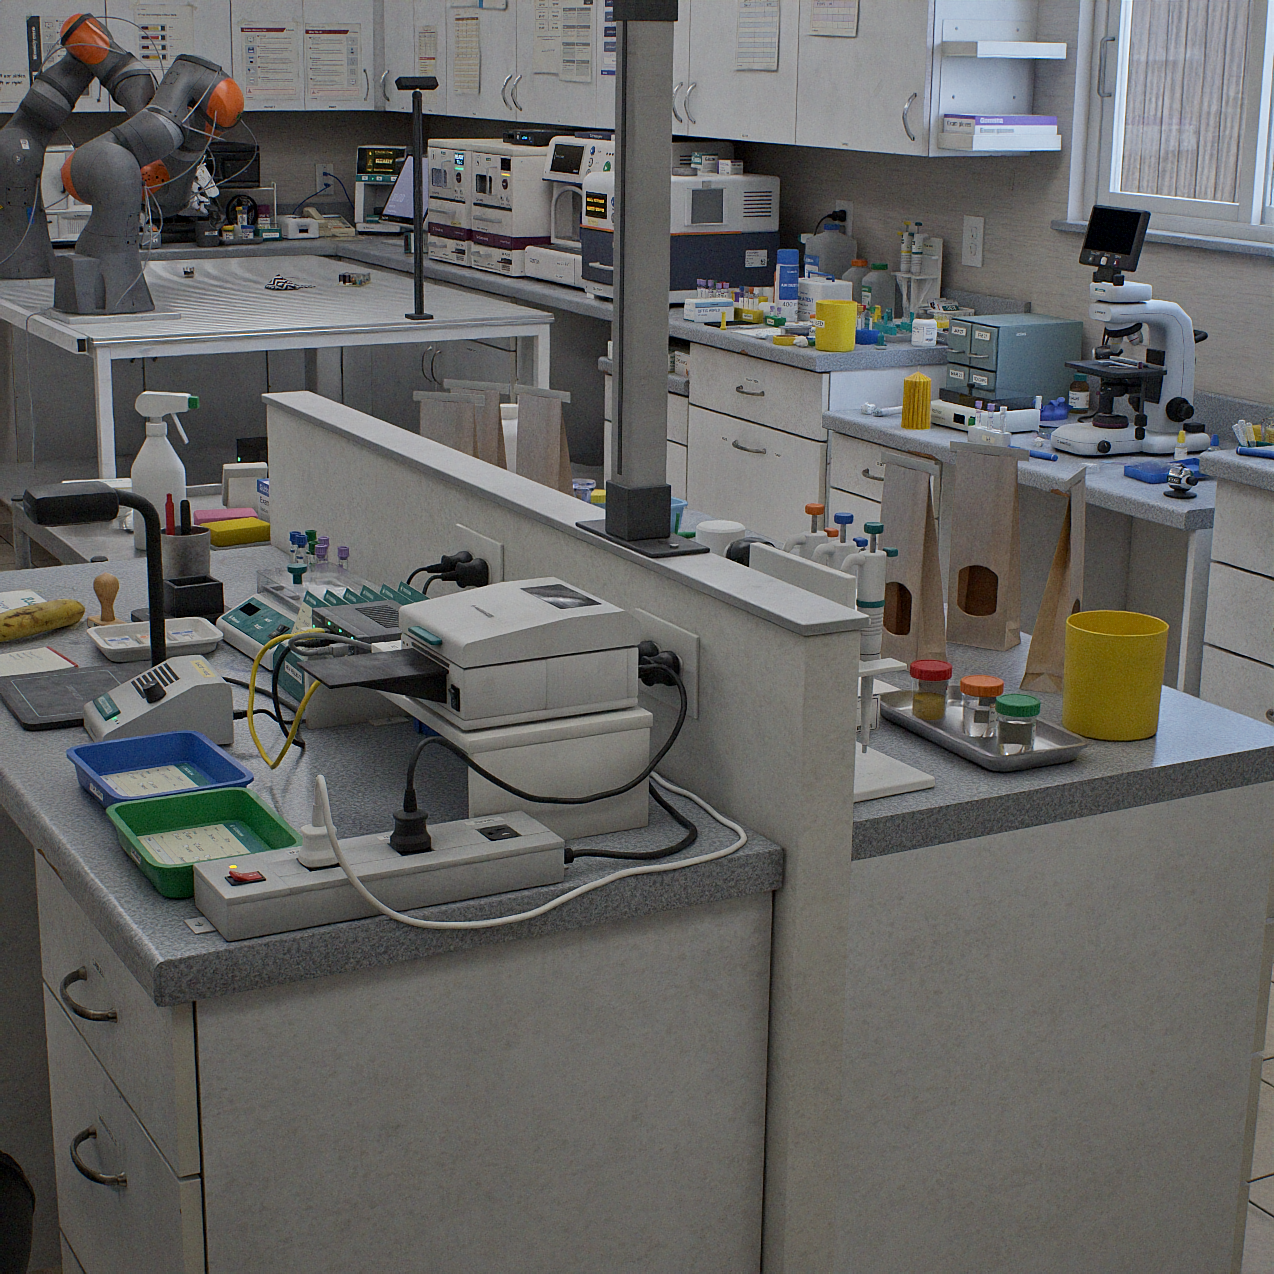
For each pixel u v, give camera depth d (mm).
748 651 2077
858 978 2175
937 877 2193
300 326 5836
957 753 2324
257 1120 1875
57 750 2301
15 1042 2701
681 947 2045
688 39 6210
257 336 5778
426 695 2017
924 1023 2231
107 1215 2113
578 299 6321
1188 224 5062
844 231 6195
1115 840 2298
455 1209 1994
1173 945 2377
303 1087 1889
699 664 2163
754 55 5910
